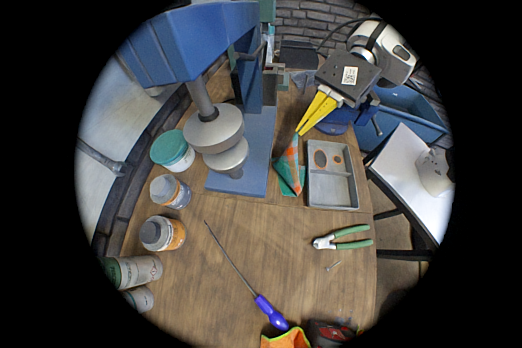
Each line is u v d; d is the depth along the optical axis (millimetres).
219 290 229
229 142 166
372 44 141
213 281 238
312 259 257
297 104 500
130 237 273
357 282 224
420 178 319
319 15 630
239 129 170
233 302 218
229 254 267
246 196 330
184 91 486
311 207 313
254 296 225
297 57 610
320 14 622
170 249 247
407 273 798
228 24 107
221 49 109
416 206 281
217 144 157
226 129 161
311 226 291
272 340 156
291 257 262
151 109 335
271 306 207
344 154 374
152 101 331
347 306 201
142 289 201
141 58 64
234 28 123
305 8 608
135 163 325
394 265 862
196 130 159
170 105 429
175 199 273
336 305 205
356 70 174
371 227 280
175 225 259
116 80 203
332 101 204
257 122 412
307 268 249
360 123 392
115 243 247
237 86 393
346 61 181
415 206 281
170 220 256
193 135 159
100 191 208
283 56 614
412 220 291
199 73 87
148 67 71
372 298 200
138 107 289
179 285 229
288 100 514
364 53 158
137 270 177
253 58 167
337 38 742
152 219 233
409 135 412
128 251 254
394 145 386
